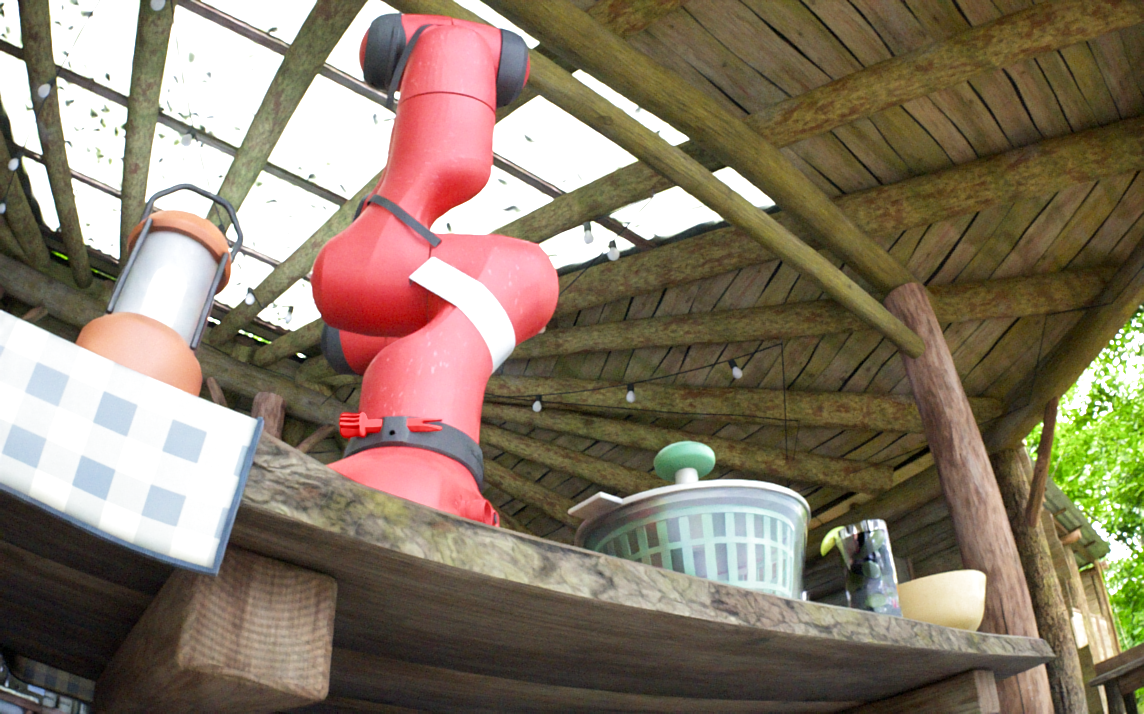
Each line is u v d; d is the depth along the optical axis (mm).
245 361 4443
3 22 2204
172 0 2037
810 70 2333
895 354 3448
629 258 3338
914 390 2534
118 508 250
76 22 2258
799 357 3636
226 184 2880
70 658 675
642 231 3313
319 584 341
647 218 3210
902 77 2039
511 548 393
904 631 619
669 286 3292
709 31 2248
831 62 2288
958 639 701
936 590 915
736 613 474
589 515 700
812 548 3987
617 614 413
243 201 3014
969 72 1932
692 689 634
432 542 358
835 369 3635
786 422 3705
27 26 2034
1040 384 2926
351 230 705
